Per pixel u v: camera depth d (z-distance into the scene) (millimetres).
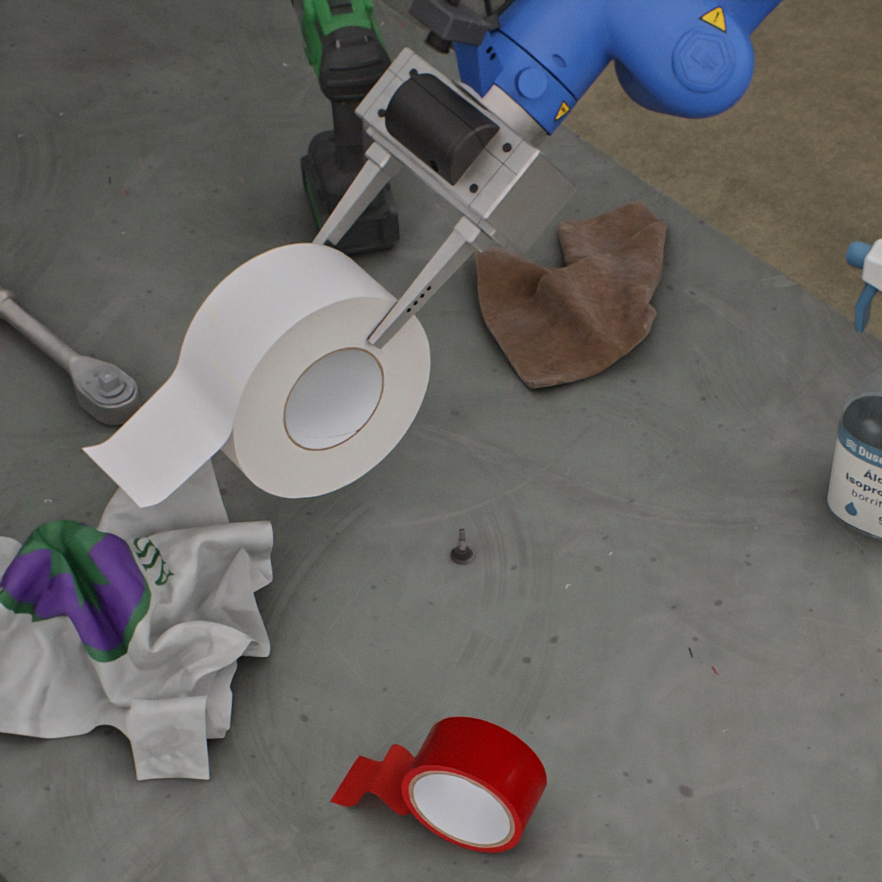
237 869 1367
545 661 1480
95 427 1621
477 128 1350
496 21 1370
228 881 1361
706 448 1615
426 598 1516
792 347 1688
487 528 1560
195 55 1926
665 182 3172
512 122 1375
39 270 1736
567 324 1673
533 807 1350
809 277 3040
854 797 1410
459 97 1374
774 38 3409
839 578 1533
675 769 1422
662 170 3191
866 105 3299
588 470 1599
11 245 1755
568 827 1391
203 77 1905
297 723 1443
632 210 1789
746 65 1373
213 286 1726
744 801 1406
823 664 1482
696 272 1745
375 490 1583
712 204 3141
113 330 1691
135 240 1761
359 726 1442
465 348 1683
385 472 1595
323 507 1571
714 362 1676
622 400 1647
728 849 1382
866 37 3414
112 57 1922
